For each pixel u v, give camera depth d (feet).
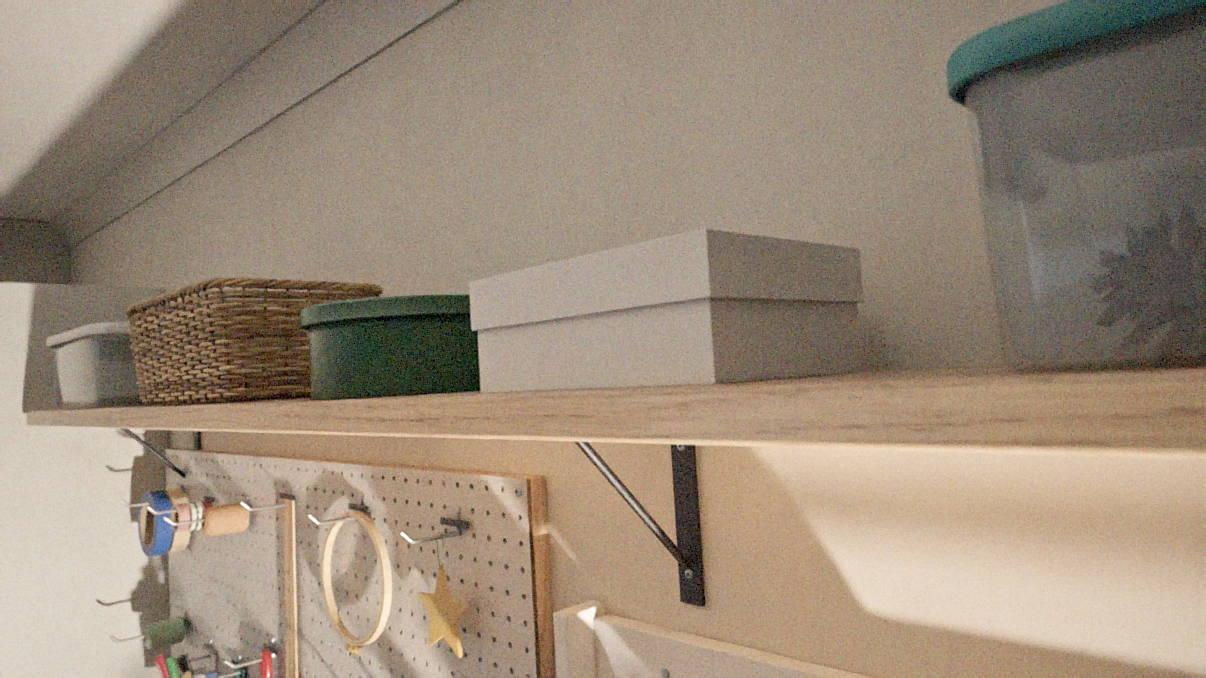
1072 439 0.781
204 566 4.430
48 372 4.641
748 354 1.323
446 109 2.905
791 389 1.004
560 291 1.525
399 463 3.143
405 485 2.952
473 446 2.796
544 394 1.343
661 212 2.181
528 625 2.454
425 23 2.995
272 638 3.769
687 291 1.285
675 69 2.144
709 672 1.990
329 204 3.550
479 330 1.750
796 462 1.887
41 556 4.547
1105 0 0.803
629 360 1.400
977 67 0.898
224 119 4.192
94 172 5.356
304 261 3.729
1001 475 1.564
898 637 1.712
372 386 2.000
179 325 2.870
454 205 2.872
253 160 4.143
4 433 4.469
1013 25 0.865
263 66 3.676
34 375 4.591
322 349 2.084
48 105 4.112
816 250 1.477
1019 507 1.541
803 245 1.448
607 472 1.883
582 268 1.477
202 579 4.453
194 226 4.766
